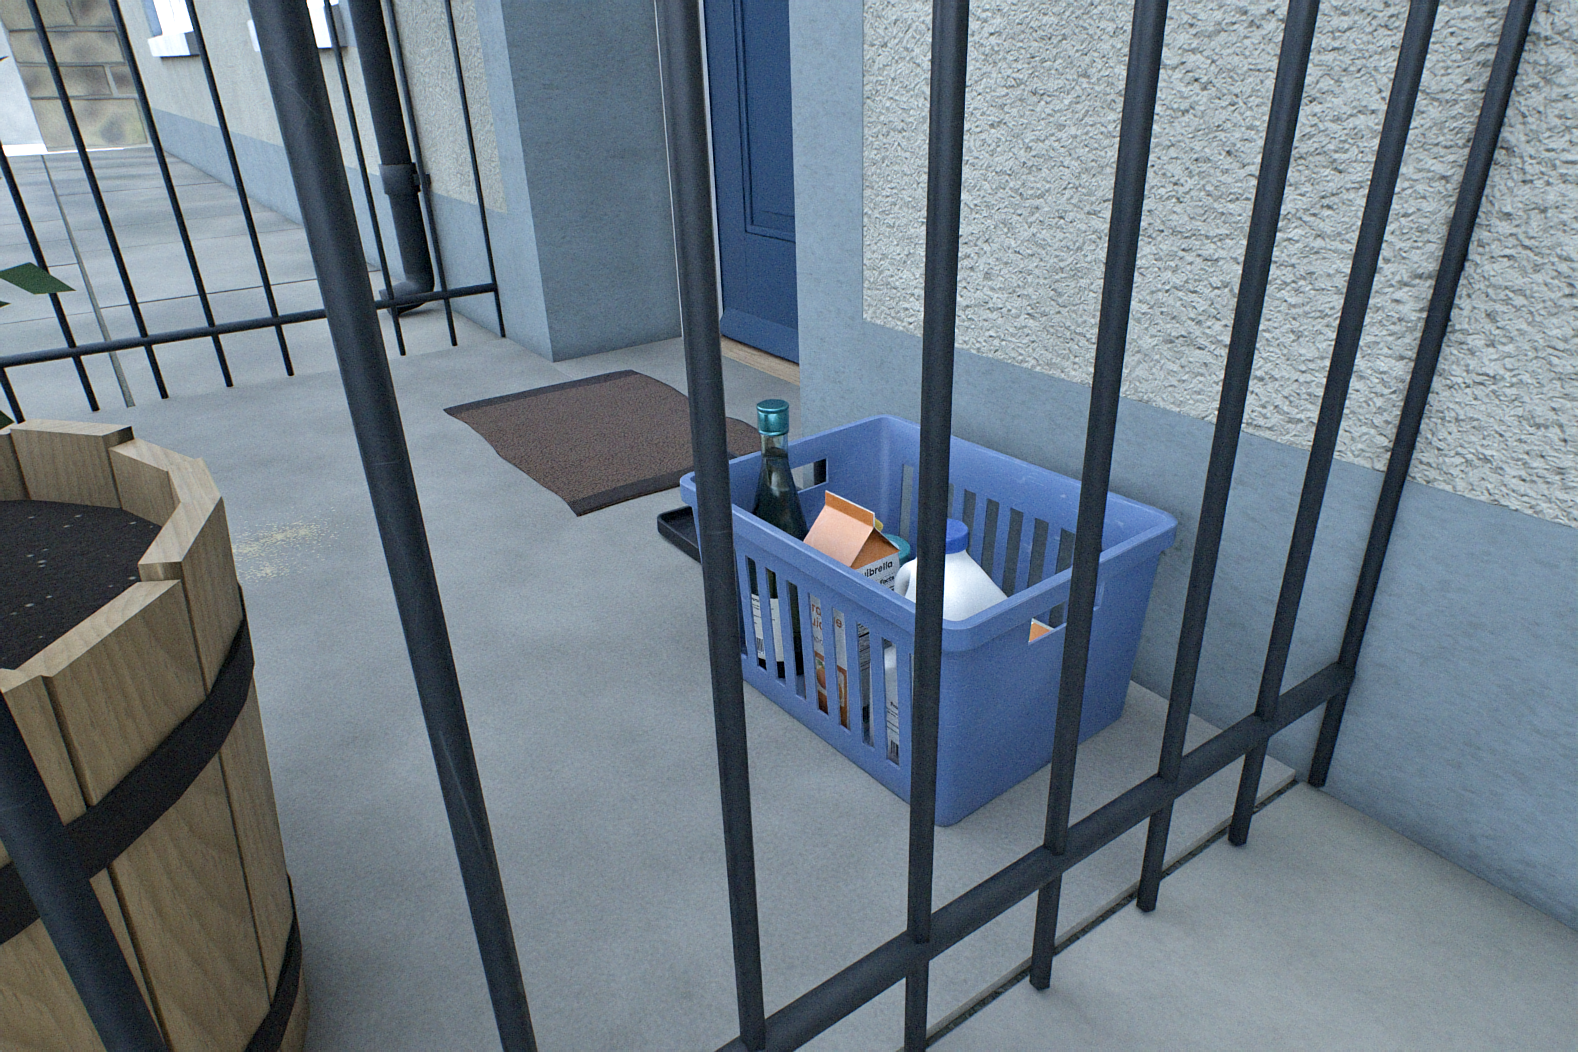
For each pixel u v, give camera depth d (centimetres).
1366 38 70.5
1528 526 70.7
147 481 63.7
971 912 62.1
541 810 90.5
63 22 823.2
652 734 99.9
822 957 74.9
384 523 32.2
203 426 189.0
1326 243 76.6
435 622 34.3
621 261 220.7
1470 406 71.6
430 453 172.5
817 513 115.0
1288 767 92.4
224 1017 56.9
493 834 87.9
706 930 77.6
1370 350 76.1
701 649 113.6
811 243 130.0
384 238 309.1
